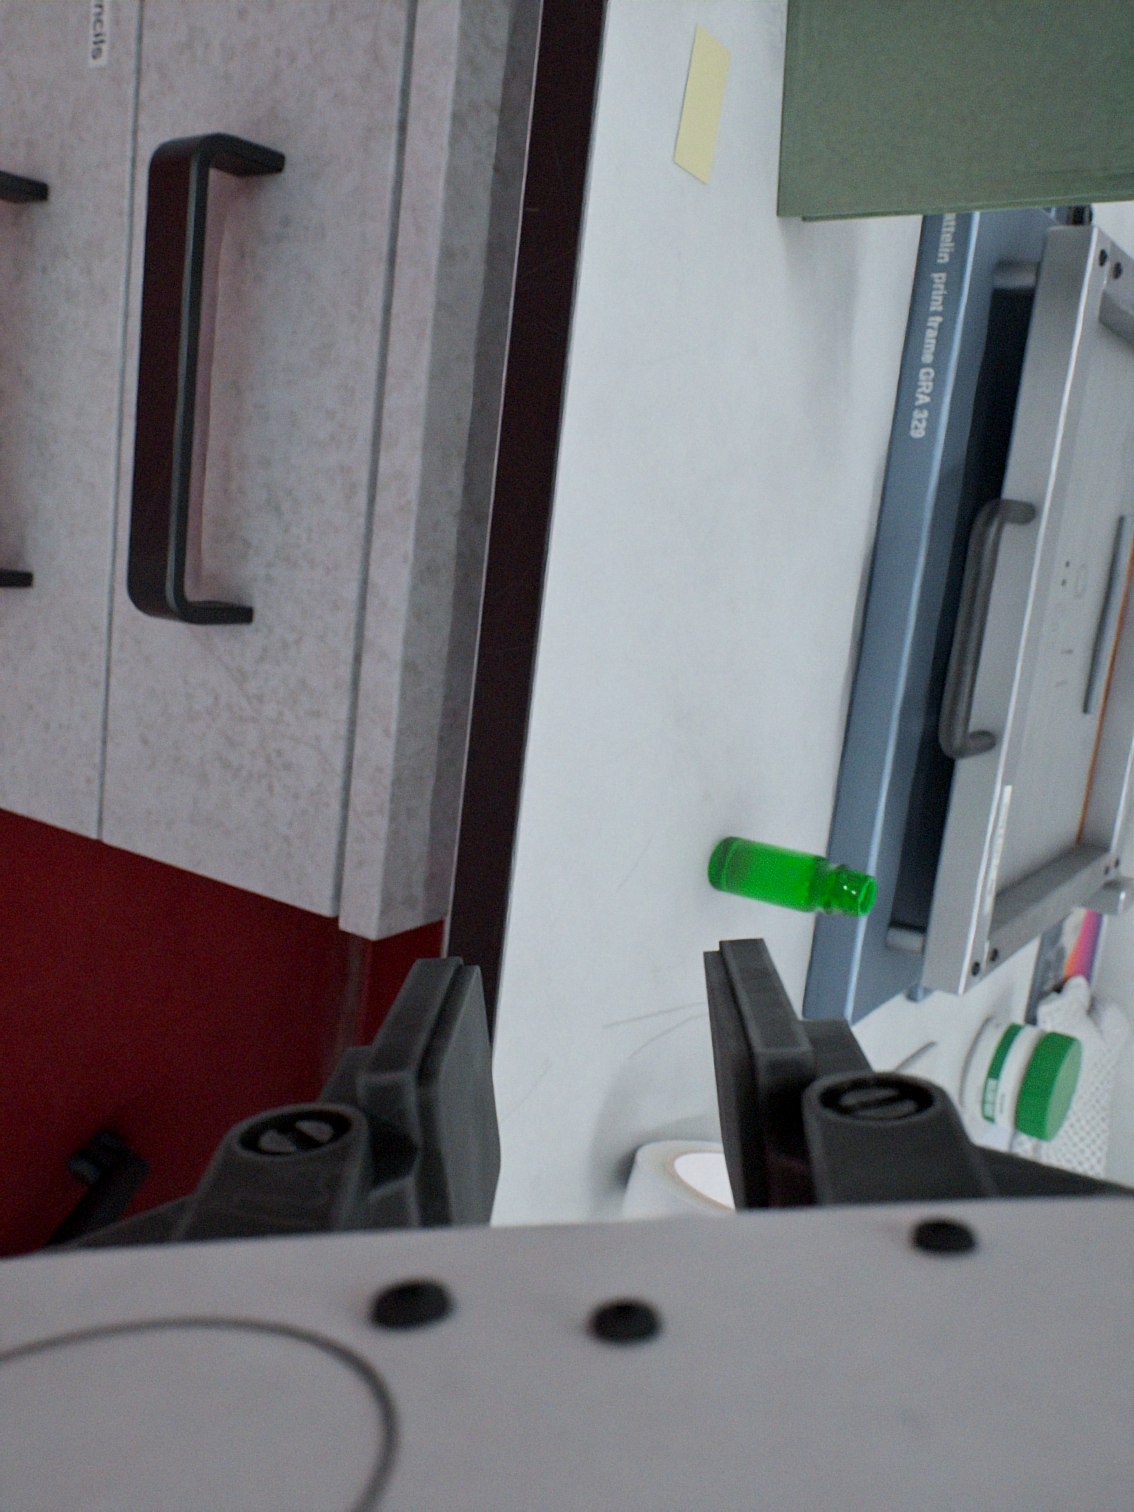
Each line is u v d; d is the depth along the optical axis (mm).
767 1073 113
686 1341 61
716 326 358
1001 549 471
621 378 326
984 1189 90
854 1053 129
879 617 477
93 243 524
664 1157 409
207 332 489
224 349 484
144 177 503
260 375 475
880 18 343
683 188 332
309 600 469
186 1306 70
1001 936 523
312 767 475
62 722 561
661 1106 424
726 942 148
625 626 350
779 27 355
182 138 443
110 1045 1190
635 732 365
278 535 476
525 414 316
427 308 426
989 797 480
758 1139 115
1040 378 459
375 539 447
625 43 301
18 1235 1148
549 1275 70
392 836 459
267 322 470
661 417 344
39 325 549
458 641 468
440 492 445
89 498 538
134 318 513
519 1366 60
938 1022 669
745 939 149
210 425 492
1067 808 652
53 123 532
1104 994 1005
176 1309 69
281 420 470
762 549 406
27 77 540
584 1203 394
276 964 1345
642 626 357
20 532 568
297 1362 62
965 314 453
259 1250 77
